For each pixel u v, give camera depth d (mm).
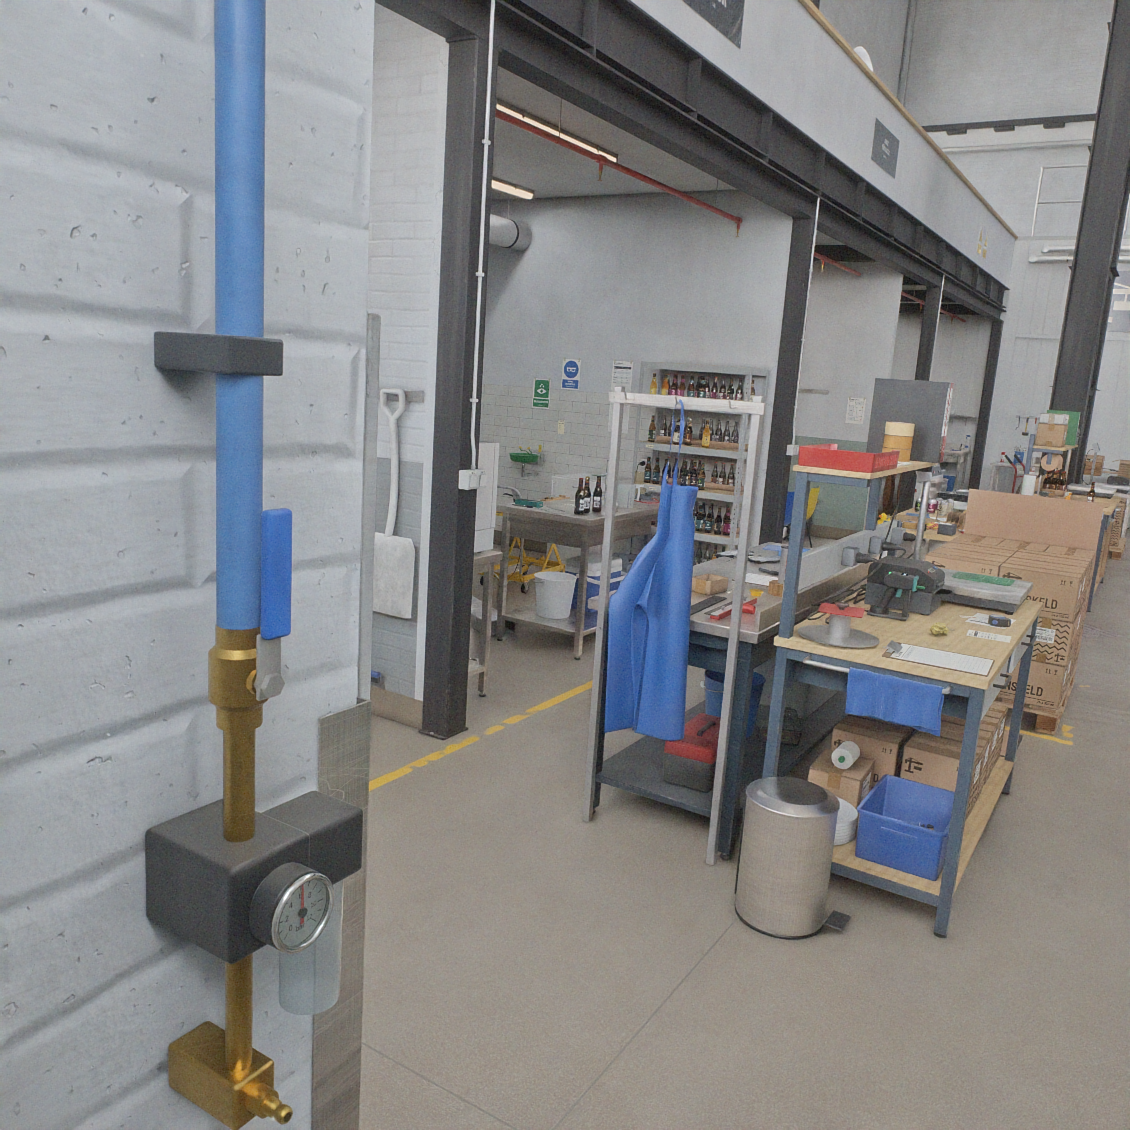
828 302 11311
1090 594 8442
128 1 487
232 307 502
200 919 552
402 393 4415
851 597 4087
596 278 8806
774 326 7982
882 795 3625
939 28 21139
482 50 4045
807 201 7761
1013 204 20809
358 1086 788
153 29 501
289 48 574
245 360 504
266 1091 590
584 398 9034
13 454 474
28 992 527
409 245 4357
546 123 6236
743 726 3503
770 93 6671
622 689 3558
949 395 3820
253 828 570
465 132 4096
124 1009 582
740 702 3489
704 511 8402
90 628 524
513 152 7198
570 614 6415
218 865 539
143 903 582
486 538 5027
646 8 5127
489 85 4090
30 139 458
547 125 6249
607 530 3623
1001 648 3405
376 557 4556
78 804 534
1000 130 20219
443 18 3839
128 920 575
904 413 3866
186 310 543
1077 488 9568
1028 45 20284
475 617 6561
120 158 497
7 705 492
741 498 7984
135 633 548
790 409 7984
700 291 8287
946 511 8167
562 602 6256
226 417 513
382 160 4378
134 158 503
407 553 4503
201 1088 598
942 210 11446
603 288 8781
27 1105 537
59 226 476
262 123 494
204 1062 600
